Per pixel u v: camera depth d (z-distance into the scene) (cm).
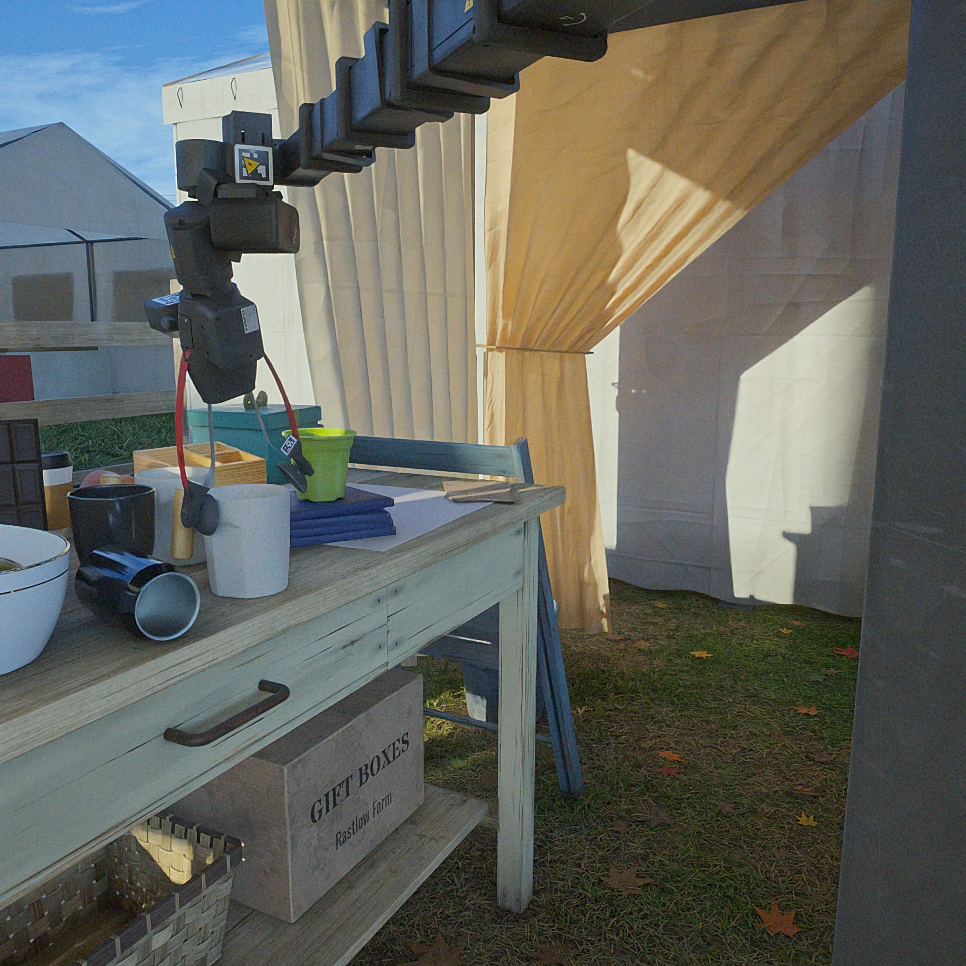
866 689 15.5
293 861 119.4
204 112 403.3
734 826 179.2
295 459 84.8
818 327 295.3
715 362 314.0
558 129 261.0
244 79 390.1
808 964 139.6
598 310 264.1
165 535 94.4
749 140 234.7
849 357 292.7
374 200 217.8
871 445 294.1
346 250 205.0
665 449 328.1
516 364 277.9
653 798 190.3
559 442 274.6
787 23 226.5
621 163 251.3
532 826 153.6
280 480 146.6
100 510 82.3
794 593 313.6
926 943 14.7
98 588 72.9
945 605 13.9
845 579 303.4
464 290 255.6
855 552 300.8
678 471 327.4
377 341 219.8
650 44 244.5
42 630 66.1
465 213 259.7
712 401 316.6
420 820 146.4
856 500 298.2
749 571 318.7
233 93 392.7
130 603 69.7
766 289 302.2
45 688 62.8
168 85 415.9
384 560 98.3
